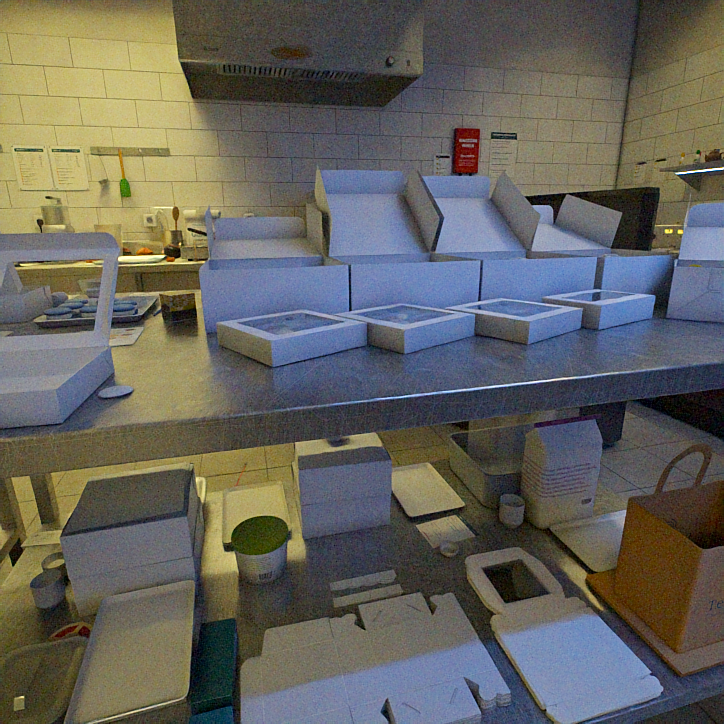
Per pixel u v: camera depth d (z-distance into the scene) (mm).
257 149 2916
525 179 3422
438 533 1291
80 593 1012
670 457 2170
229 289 777
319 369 587
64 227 2570
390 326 661
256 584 1116
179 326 853
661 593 928
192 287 2455
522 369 576
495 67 3151
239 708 828
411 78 2515
